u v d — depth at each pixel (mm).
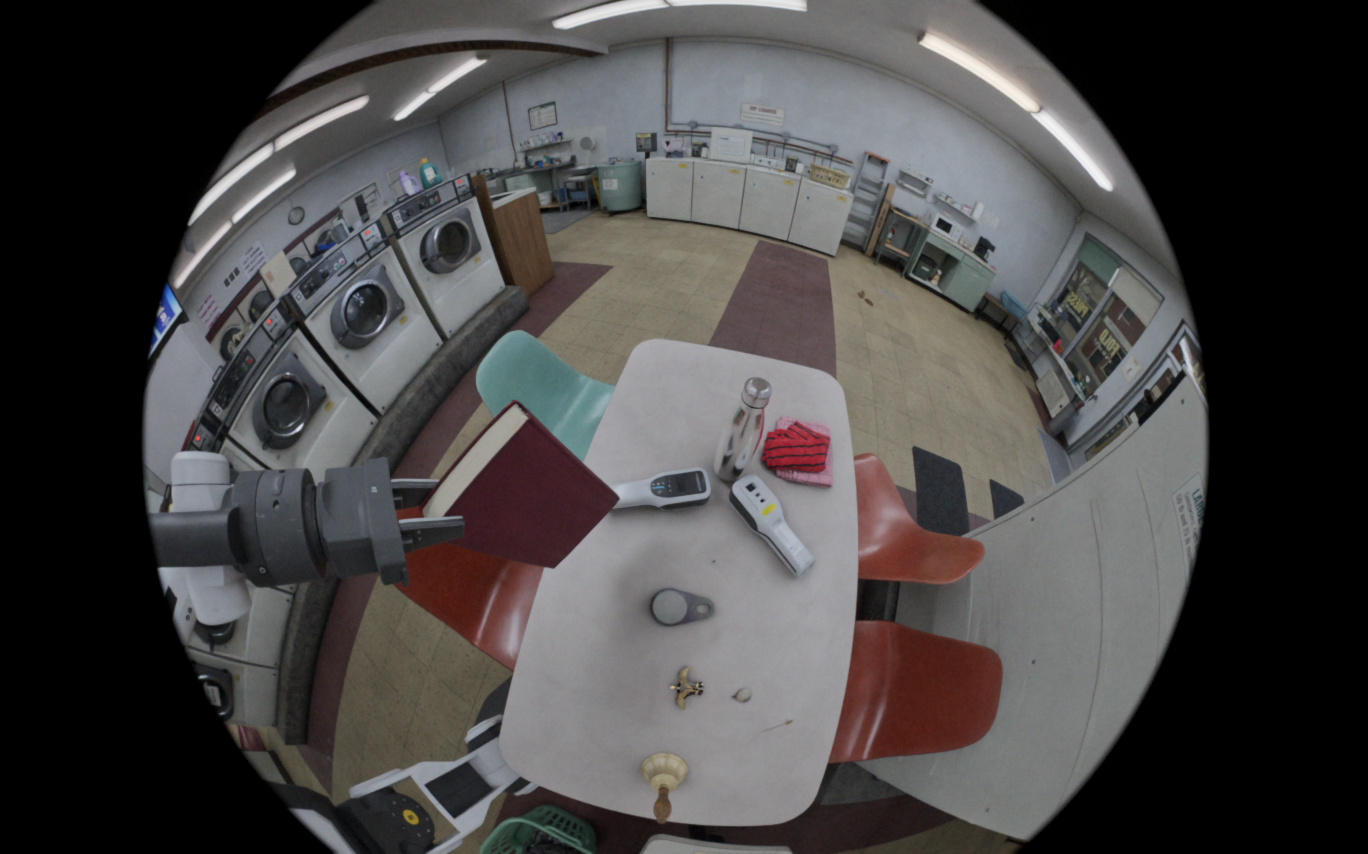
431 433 1522
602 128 2897
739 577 505
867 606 1032
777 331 2054
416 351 1412
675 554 527
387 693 668
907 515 836
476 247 1499
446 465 1409
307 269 503
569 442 1001
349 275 754
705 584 498
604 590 487
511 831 384
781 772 290
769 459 614
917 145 1658
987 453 1524
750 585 496
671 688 391
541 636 432
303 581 80
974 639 437
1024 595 333
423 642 887
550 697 370
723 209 3069
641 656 426
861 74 1185
